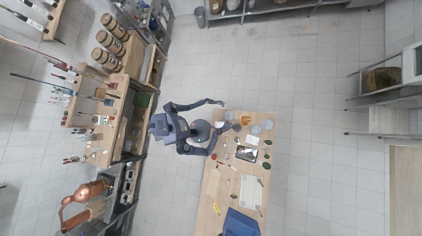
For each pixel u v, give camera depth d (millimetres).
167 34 2474
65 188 1531
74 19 1399
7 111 1055
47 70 1249
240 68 2108
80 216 1460
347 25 1749
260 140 1085
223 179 1125
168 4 2387
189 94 2319
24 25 1079
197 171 2055
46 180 1351
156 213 2152
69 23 1362
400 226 1327
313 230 1525
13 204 1152
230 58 2189
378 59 1592
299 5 1772
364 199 1437
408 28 1396
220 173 1122
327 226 1494
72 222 1377
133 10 1799
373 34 1647
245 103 1995
